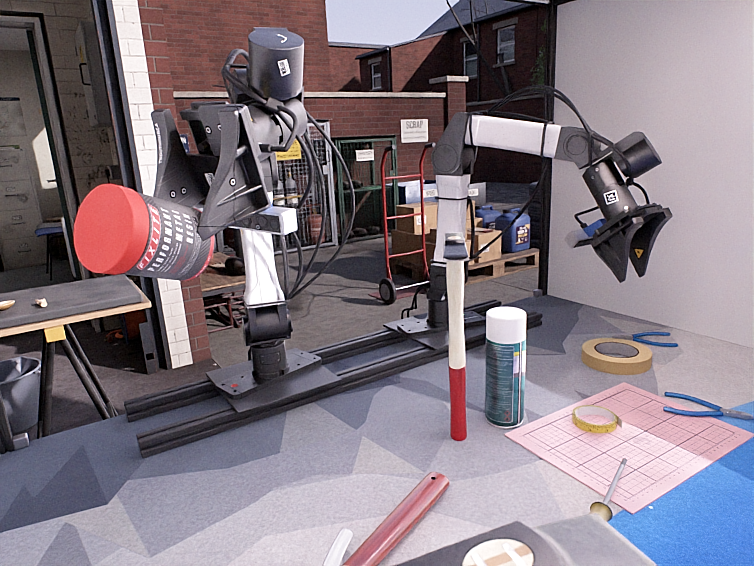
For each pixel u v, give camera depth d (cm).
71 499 71.0
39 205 644.6
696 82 106.8
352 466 75.3
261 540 61.9
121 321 325.0
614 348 108.0
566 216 140.0
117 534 64.0
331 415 89.8
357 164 680.6
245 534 63.0
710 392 90.5
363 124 673.9
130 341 338.6
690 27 105.7
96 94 268.7
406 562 17.3
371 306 386.4
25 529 65.5
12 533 64.9
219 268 372.1
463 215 109.8
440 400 93.0
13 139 616.9
